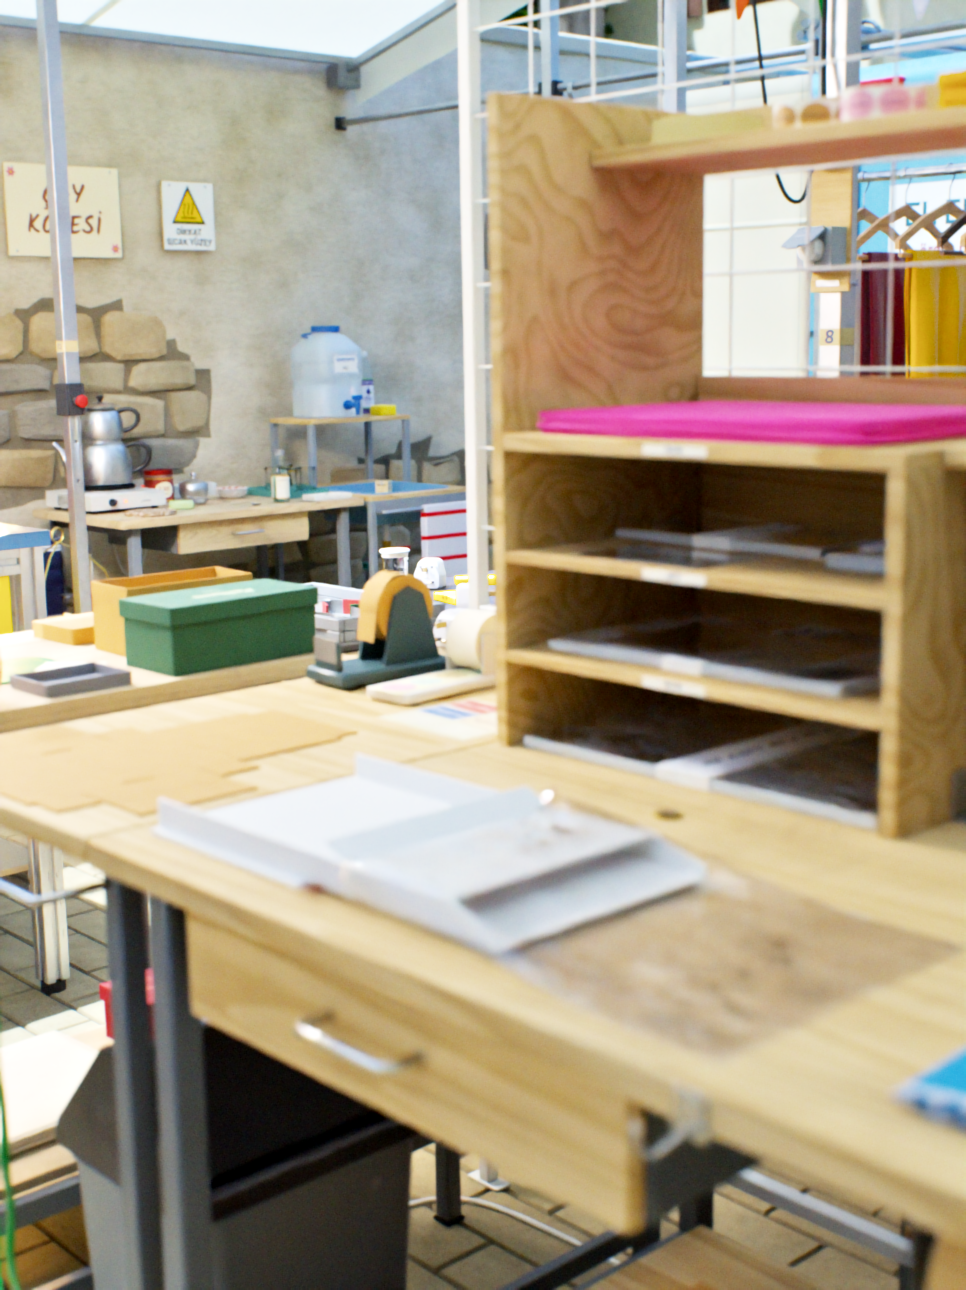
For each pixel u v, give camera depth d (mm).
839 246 2589
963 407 1480
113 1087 1624
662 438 1441
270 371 5929
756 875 1228
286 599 2078
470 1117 1079
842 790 1409
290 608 2085
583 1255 1854
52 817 1409
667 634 1609
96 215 5381
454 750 1615
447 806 1394
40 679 1957
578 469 1641
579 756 1565
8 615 4298
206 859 1289
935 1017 971
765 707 1380
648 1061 920
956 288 4001
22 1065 2239
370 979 1088
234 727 1711
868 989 1014
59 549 5085
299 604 2093
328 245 6037
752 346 4818
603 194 1618
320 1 5392
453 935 1103
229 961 1268
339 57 5889
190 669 1996
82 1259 2137
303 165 5929
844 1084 887
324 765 1564
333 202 6032
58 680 1960
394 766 1452
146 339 5583
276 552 5935
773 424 1352
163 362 5640
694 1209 1854
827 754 1528
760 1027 962
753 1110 861
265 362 5910
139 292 5546
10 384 5274
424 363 6419
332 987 1173
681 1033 955
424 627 1954
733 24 1751
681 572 1428
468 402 2111
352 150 6063
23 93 5188
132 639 2038
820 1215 1866
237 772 1539
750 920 1135
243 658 2048
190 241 5626
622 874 1212
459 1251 2133
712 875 1230
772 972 1043
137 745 1643
